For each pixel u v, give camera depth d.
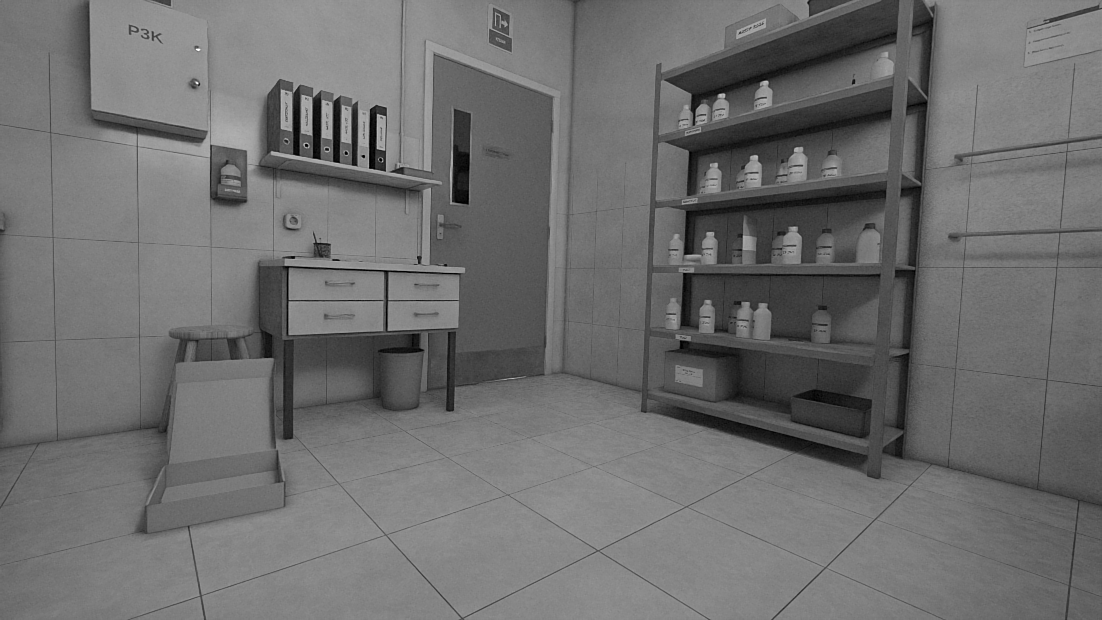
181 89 1.941
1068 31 1.636
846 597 1.070
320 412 2.375
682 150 2.810
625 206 3.145
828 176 2.057
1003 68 1.762
